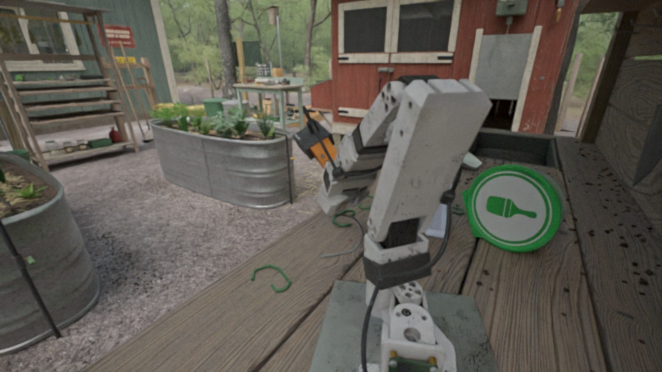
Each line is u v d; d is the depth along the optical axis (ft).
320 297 1.241
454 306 1.114
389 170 0.696
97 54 12.398
